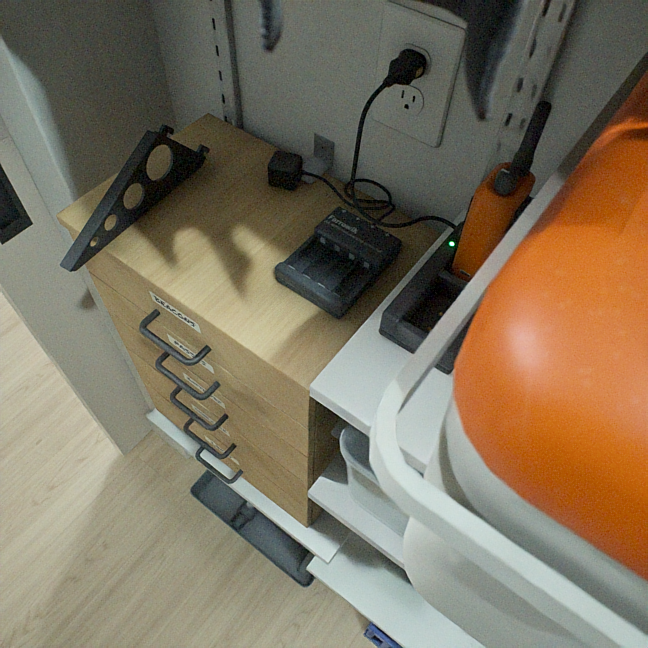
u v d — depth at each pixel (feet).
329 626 4.123
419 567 1.045
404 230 2.018
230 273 1.877
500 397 0.467
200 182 2.135
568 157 0.924
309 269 1.844
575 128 1.506
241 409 2.241
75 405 5.102
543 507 0.501
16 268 2.845
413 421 1.423
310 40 1.864
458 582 0.888
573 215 0.532
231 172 2.173
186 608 4.162
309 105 2.072
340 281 1.794
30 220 2.754
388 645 3.686
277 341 1.726
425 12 1.548
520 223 0.829
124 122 2.441
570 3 1.271
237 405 2.250
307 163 2.207
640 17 1.235
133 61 2.310
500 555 0.561
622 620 0.531
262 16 0.474
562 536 0.532
